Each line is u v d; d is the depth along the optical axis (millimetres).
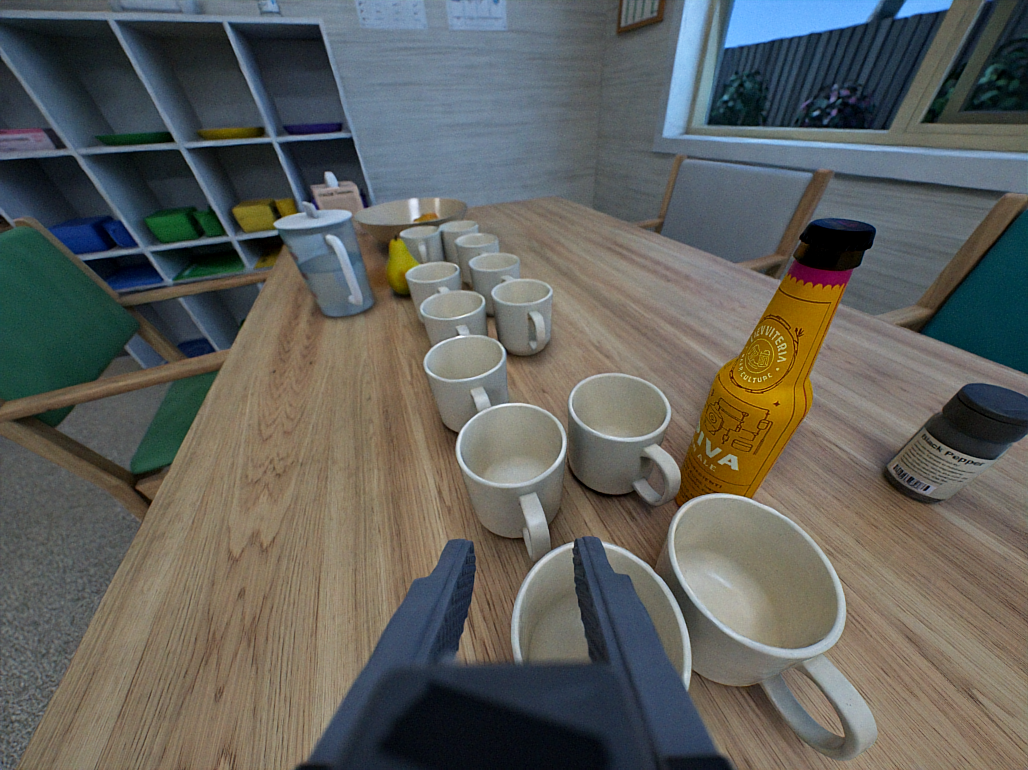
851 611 233
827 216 1180
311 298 675
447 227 756
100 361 806
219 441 381
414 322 581
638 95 1795
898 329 506
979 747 183
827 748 155
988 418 240
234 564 274
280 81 1525
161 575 270
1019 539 266
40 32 1187
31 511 1203
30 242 775
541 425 285
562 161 2190
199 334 1945
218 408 425
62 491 1265
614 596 108
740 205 1086
